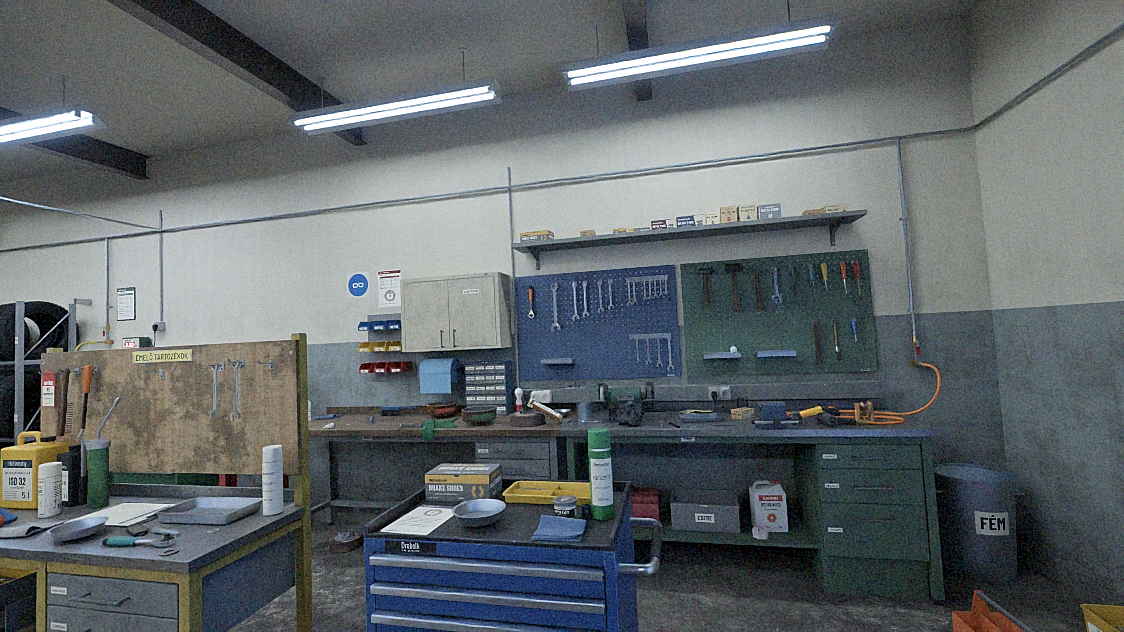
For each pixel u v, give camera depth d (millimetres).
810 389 3093
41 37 2854
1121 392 2144
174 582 1411
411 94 3198
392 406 3782
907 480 2481
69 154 4005
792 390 3118
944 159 3071
